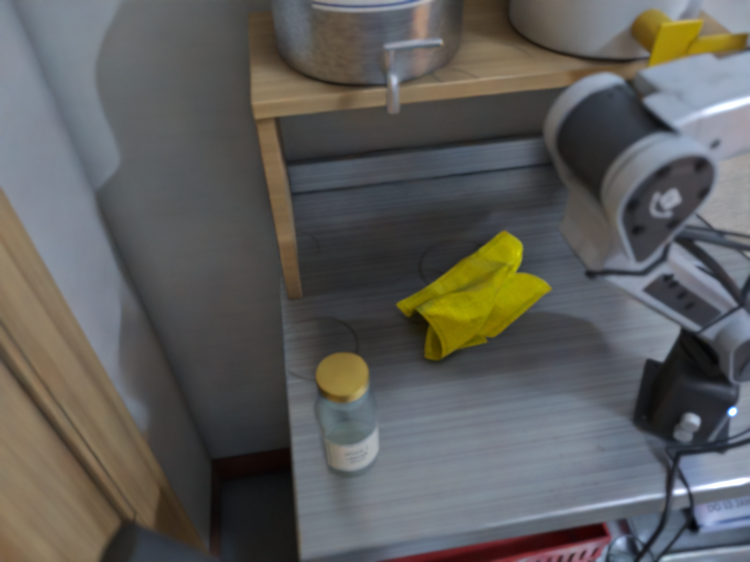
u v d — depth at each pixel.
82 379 0.639
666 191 0.342
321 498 0.592
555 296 0.767
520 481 0.599
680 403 0.593
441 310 0.717
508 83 0.594
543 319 0.742
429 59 0.579
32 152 0.698
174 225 0.953
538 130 0.935
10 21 0.685
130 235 0.953
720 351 0.531
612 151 0.352
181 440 1.194
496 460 0.615
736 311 0.499
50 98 0.770
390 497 0.591
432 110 0.881
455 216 0.879
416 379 0.686
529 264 0.808
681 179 0.339
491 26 0.666
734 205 0.876
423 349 0.714
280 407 1.345
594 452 0.619
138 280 1.021
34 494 0.537
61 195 0.764
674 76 0.362
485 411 0.655
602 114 0.366
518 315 0.745
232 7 0.738
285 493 1.497
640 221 0.354
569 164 0.392
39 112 0.731
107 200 0.902
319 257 0.827
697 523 1.220
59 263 0.732
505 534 0.589
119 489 0.709
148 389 1.022
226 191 0.924
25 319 0.533
